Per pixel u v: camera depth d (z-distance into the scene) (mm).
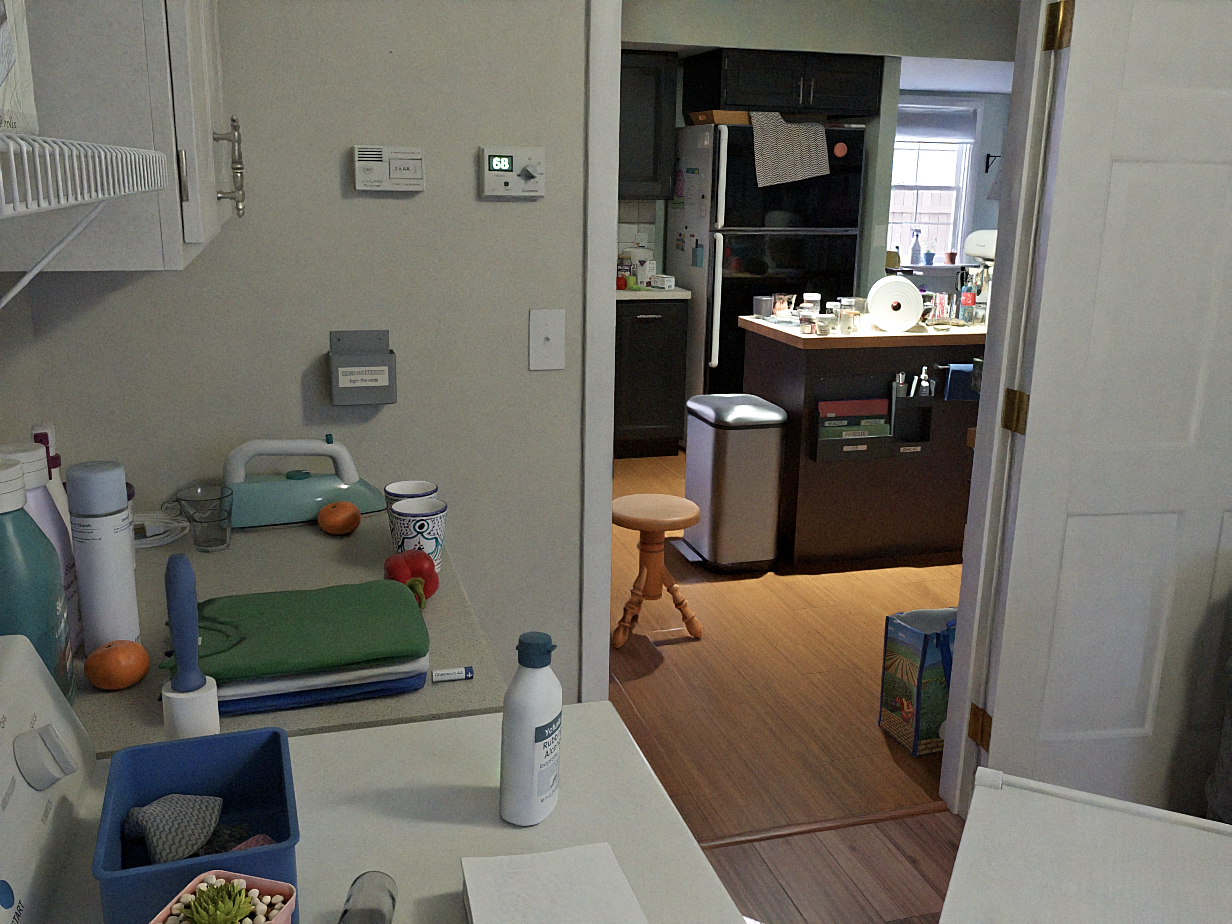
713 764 2907
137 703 1250
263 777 1022
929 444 4368
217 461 1967
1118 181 2265
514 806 1011
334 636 1314
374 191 1929
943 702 2953
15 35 929
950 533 4578
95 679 1260
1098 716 2582
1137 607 2522
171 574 1018
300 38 1837
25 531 1141
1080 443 2405
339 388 1932
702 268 5724
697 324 5837
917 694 2930
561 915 839
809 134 5563
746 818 2665
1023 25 2309
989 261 4808
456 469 2094
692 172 5789
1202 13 2197
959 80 7143
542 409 2113
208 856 826
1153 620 2541
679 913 903
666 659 3530
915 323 4311
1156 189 2276
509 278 2033
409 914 896
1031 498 2410
